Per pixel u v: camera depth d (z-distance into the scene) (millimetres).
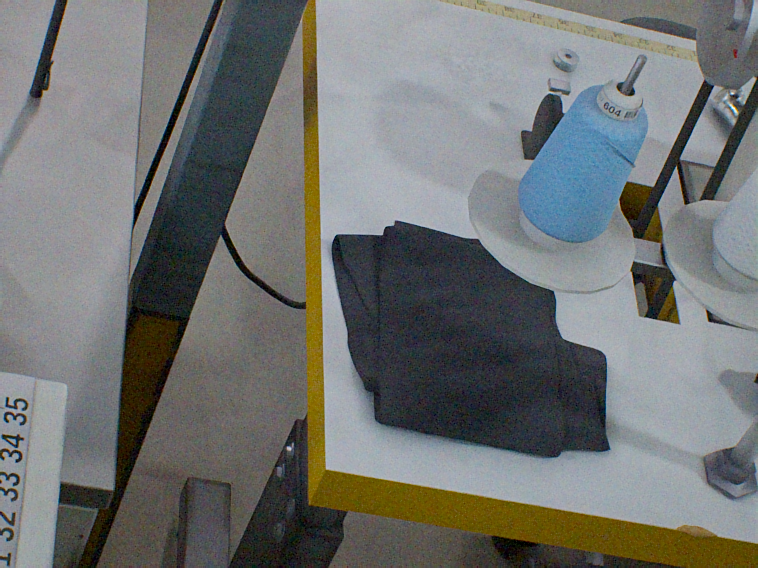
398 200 1479
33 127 1561
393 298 1390
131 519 2149
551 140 1155
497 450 1340
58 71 1614
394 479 1293
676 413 1420
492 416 1331
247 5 1446
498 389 1346
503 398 1341
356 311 1383
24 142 1546
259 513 1773
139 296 1669
